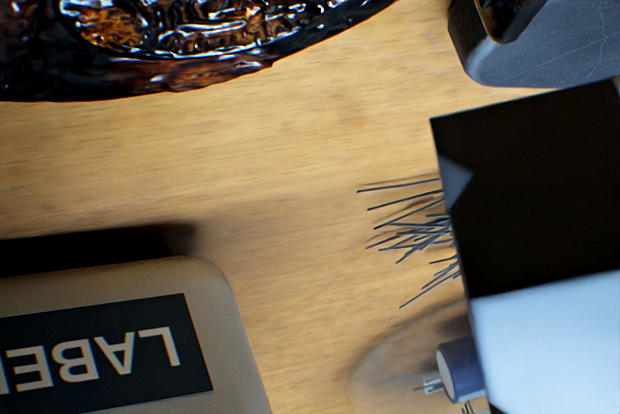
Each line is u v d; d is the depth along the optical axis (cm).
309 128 17.7
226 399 18.1
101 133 15.9
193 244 19.9
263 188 18.9
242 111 16.6
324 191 19.7
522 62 15.8
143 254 19.2
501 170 6.3
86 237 18.4
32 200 16.9
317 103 17.1
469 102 18.6
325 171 19.1
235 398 18.1
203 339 18.3
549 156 6.3
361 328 26.5
